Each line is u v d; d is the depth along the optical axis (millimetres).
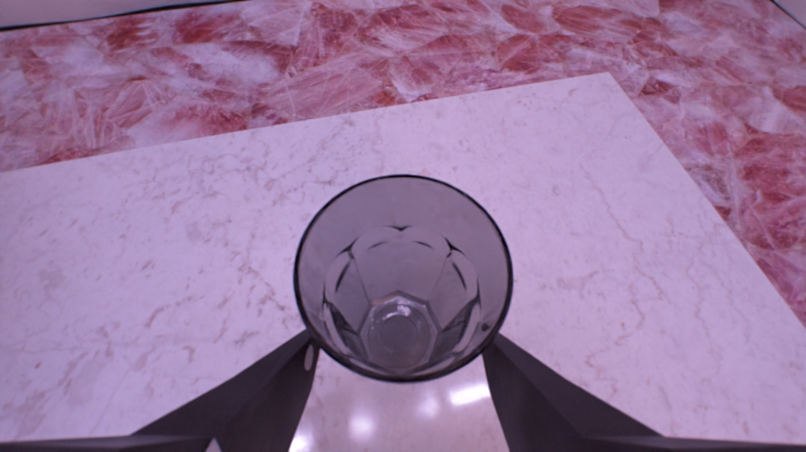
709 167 256
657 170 252
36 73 276
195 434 64
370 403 174
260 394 79
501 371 100
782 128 279
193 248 209
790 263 221
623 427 68
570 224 227
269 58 294
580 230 225
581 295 205
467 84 288
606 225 228
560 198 237
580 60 309
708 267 216
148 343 183
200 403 73
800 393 183
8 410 165
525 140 260
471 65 299
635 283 209
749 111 287
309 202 227
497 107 275
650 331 196
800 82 309
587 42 322
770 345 195
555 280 208
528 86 288
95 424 164
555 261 214
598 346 191
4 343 179
